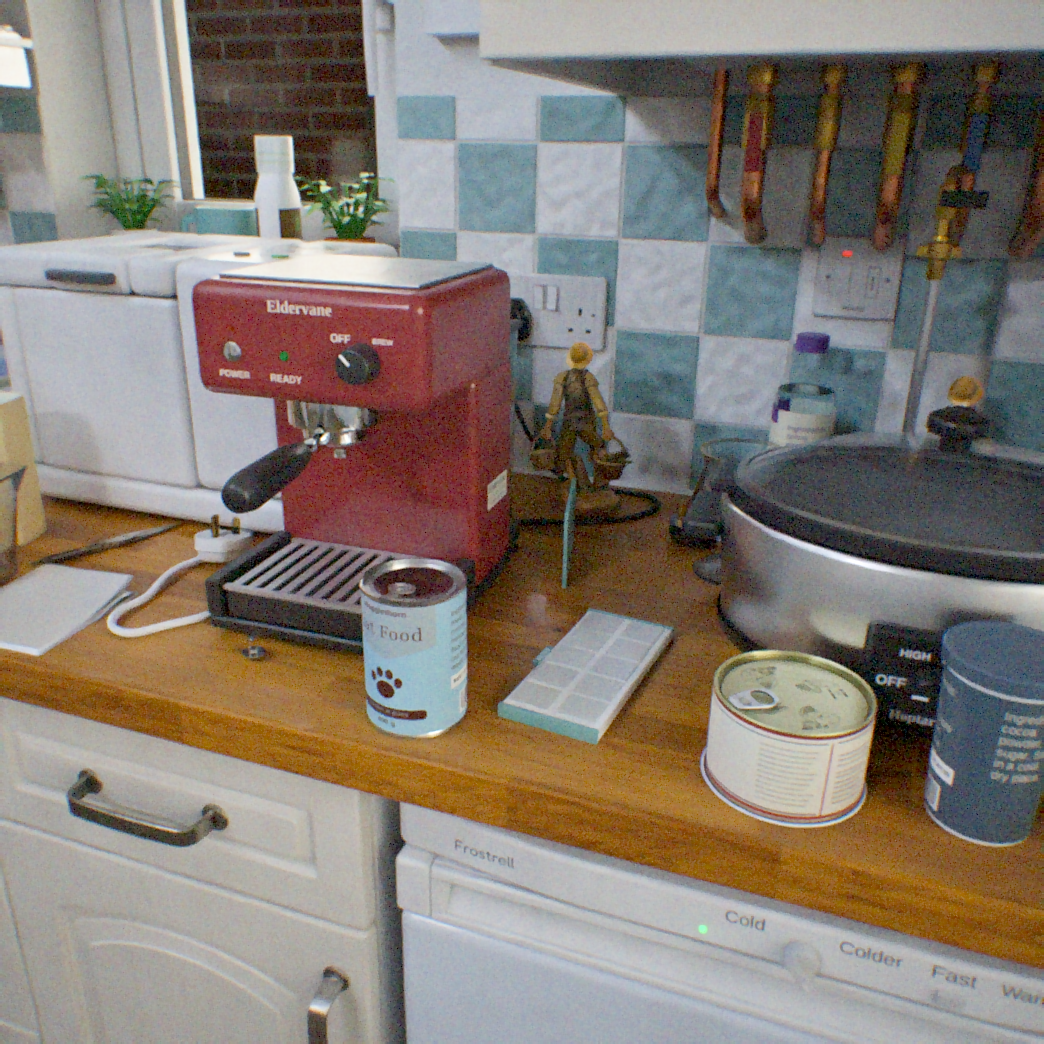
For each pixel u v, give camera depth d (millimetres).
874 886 552
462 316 726
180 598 864
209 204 1409
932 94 931
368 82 1217
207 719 700
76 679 736
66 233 1369
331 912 755
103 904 859
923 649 615
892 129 855
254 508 646
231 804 752
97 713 741
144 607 846
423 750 652
